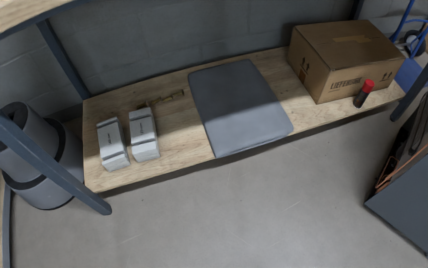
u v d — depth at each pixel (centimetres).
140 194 104.5
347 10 118.6
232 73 111.9
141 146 88.5
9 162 77.0
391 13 126.3
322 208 95.8
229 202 100.5
